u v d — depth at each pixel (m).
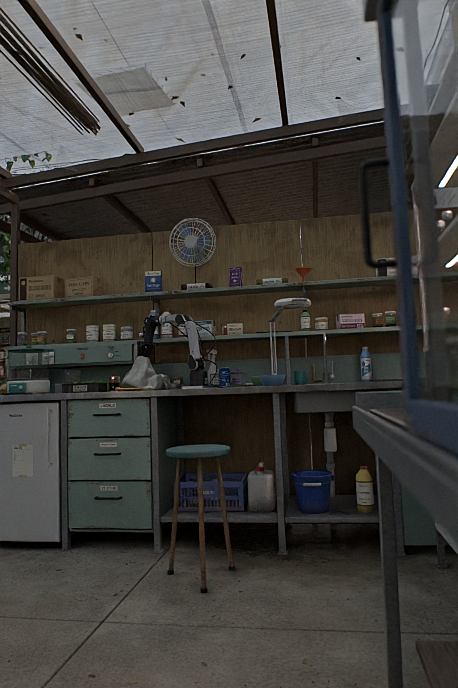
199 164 3.758
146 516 2.830
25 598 2.214
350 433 3.338
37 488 2.955
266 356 3.472
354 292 3.416
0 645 1.794
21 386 3.078
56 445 2.961
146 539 3.060
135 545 2.942
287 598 2.129
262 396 3.451
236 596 2.169
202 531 2.275
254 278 3.534
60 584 2.370
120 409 2.910
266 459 3.409
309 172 4.248
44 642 1.810
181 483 2.944
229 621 1.935
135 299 3.528
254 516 2.777
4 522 2.969
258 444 3.426
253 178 4.244
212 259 3.595
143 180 3.850
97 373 3.588
